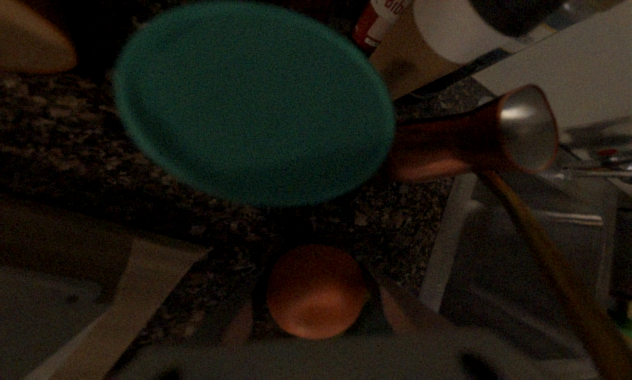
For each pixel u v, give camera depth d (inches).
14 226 3.11
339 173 2.22
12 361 2.28
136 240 3.66
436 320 2.42
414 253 6.83
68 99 3.78
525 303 14.49
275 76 2.01
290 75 2.07
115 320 3.50
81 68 3.87
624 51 6.05
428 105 7.49
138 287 3.64
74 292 3.19
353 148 2.31
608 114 8.50
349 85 2.33
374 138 2.43
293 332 3.46
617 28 5.55
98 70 3.97
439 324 2.34
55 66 3.55
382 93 2.47
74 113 3.80
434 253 7.06
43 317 2.85
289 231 5.24
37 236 3.20
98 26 4.00
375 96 2.47
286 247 5.19
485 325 11.59
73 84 3.82
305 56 2.14
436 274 6.96
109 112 4.00
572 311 2.45
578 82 7.45
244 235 4.82
